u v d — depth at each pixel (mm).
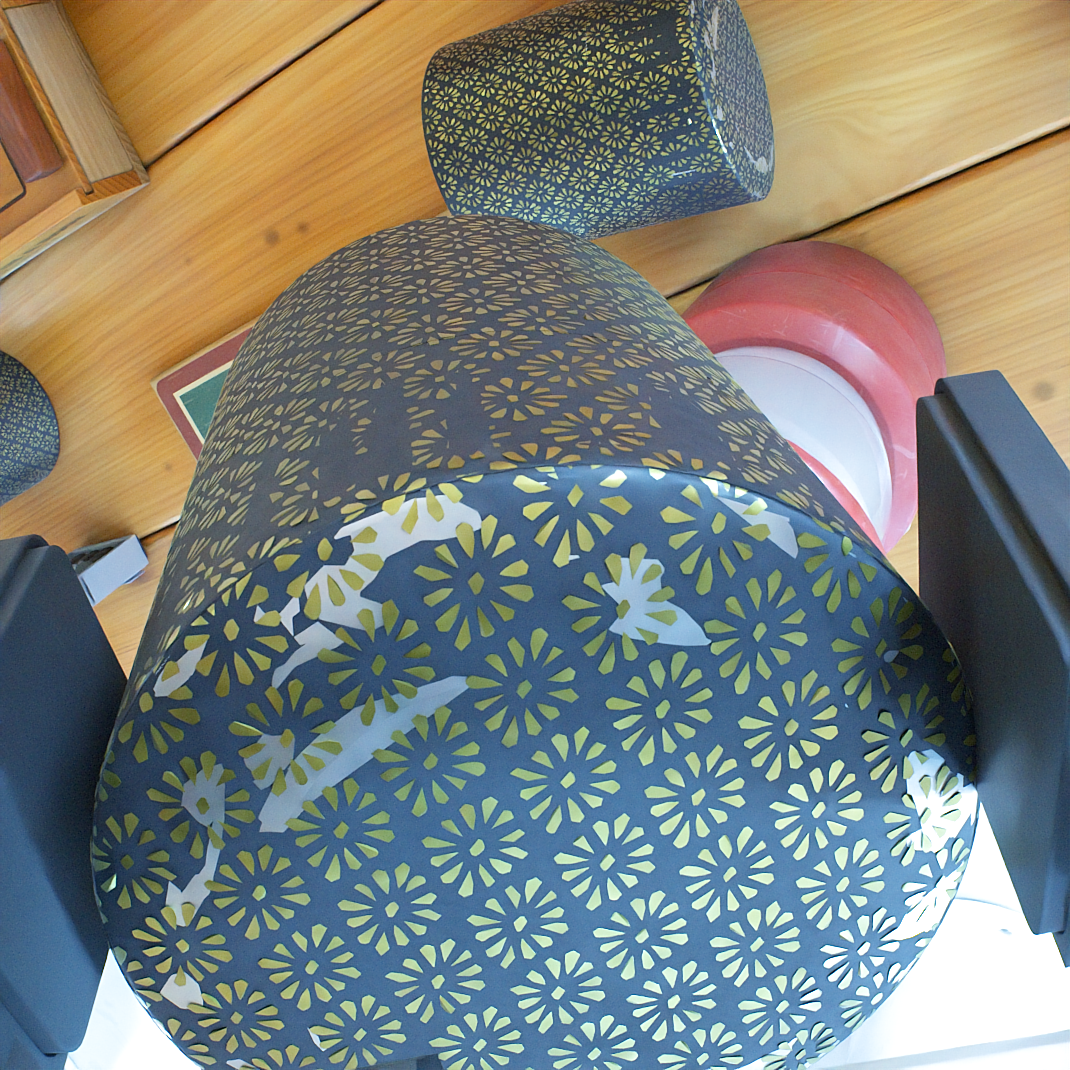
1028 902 89
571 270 143
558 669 89
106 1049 913
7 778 94
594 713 91
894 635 94
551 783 93
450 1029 103
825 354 350
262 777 89
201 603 87
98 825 92
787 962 106
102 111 495
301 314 145
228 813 90
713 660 90
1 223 502
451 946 99
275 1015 100
